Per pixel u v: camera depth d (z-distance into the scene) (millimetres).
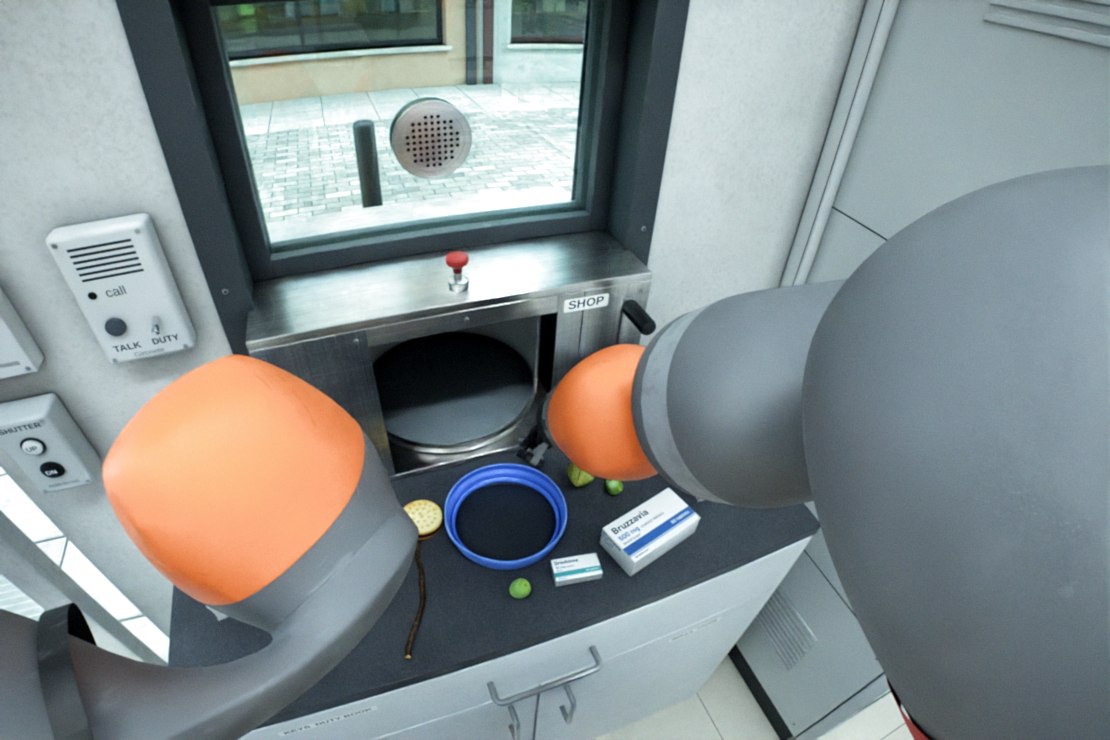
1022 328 100
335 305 686
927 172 718
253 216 665
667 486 895
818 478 154
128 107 478
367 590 258
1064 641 97
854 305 144
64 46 424
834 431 141
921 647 126
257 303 682
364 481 274
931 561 115
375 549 268
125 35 440
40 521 1705
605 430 453
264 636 653
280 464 234
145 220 532
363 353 695
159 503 210
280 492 233
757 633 1376
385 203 3907
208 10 503
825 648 1128
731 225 897
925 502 114
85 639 240
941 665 122
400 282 735
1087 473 91
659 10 617
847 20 717
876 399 126
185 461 212
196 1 494
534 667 758
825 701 1151
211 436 218
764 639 1350
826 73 765
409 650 654
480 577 750
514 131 5476
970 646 113
